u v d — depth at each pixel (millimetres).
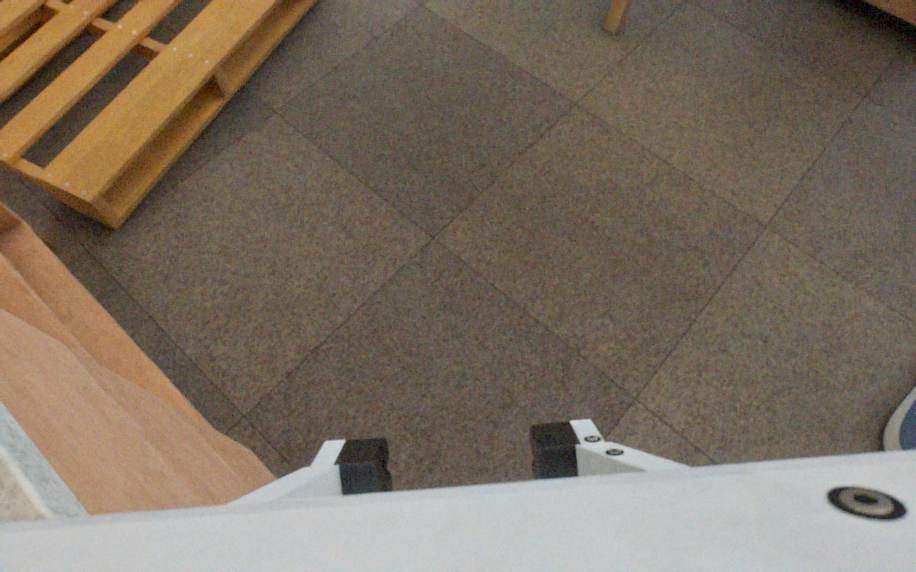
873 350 1104
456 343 1098
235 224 1207
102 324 990
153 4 1340
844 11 1527
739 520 72
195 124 1301
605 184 1266
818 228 1225
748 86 1403
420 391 1056
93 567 76
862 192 1268
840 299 1151
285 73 1397
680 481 83
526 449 1013
